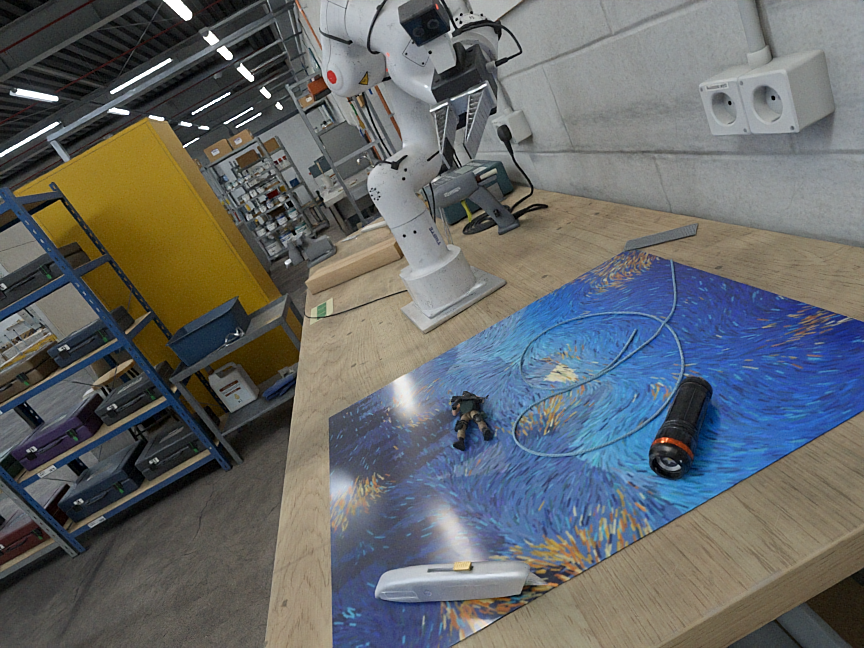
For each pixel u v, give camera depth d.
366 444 0.739
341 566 0.551
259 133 16.373
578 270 0.899
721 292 0.644
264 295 3.592
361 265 1.601
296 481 0.747
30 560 3.059
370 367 0.971
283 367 3.770
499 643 0.398
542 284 0.921
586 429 0.551
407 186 0.959
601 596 0.391
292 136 16.587
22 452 2.946
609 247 0.919
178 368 3.031
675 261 0.766
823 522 0.360
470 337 0.877
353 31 0.782
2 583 3.284
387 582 0.466
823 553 0.348
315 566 0.573
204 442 3.030
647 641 0.350
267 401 3.143
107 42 12.538
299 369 1.150
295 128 16.533
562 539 0.449
